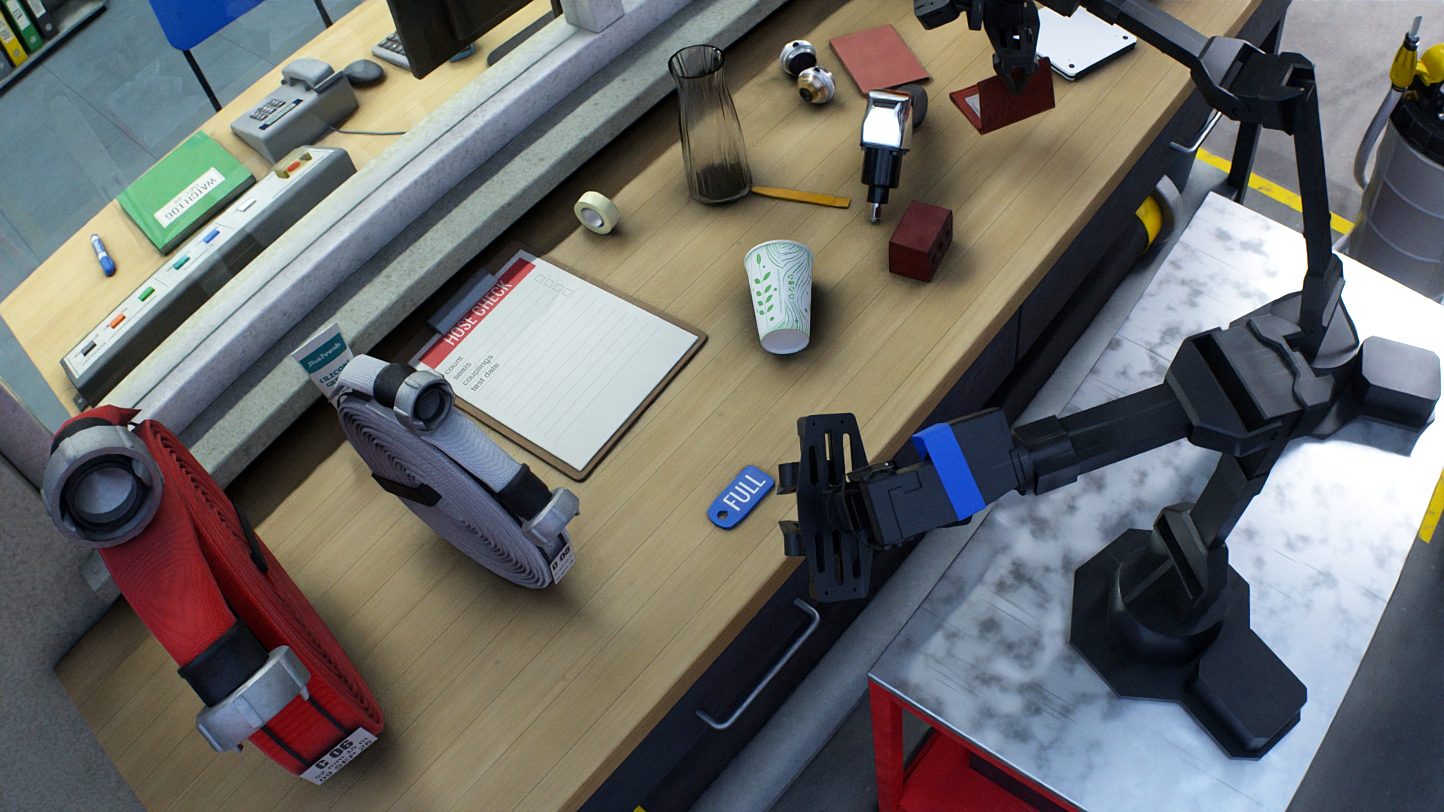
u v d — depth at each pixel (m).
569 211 1.457
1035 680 1.155
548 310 1.352
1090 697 1.133
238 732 0.708
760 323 1.247
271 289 1.279
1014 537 1.257
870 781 1.843
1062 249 1.344
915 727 1.888
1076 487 1.281
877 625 1.796
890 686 1.176
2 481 1.013
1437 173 1.765
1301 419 0.794
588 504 1.193
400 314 1.328
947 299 1.286
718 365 1.276
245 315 1.260
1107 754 1.094
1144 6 1.103
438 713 1.074
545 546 0.998
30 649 1.128
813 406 1.226
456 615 1.136
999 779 1.567
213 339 1.246
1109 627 1.156
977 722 1.138
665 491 1.189
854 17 1.623
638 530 1.166
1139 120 1.422
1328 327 1.259
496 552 1.077
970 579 1.235
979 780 1.603
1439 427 1.244
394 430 0.956
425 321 1.380
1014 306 1.300
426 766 1.042
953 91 1.496
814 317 1.297
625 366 1.285
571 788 1.013
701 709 1.152
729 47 1.635
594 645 1.097
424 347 1.347
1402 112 1.772
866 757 1.870
